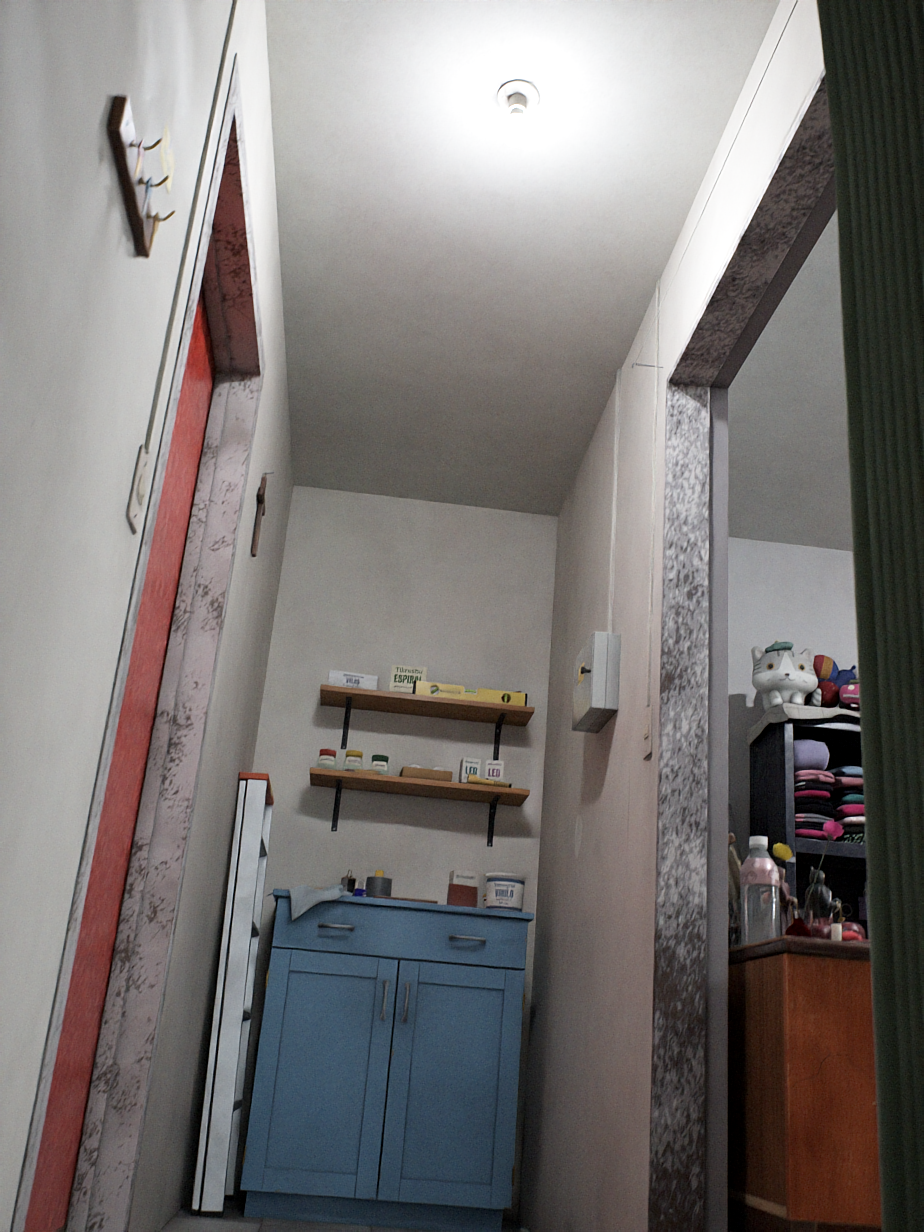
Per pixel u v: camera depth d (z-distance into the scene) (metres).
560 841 3.712
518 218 2.972
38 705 1.334
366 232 3.069
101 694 1.645
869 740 1.312
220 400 2.989
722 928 2.476
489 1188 3.354
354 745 4.166
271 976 3.487
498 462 4.188
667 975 2.419
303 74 2.585
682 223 2.941
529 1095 3.754
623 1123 2.552
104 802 2.264
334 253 3.161
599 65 2.498
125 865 2.548
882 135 1.455
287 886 3.975
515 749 4.223
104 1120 2.409
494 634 4.366
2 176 1.031
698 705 2.628
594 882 3.134
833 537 4.539
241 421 2.989
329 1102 3.393
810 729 4.140
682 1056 2.367
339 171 2.863
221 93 2.044
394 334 3.495
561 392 3.722
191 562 2.832
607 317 3.333
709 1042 2.394
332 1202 3.334
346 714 4.197
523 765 4.206
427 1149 3.378
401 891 4.010
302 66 2.564
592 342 3.453
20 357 1.136
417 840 4.075
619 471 3.426
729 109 2.582
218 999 3.422
